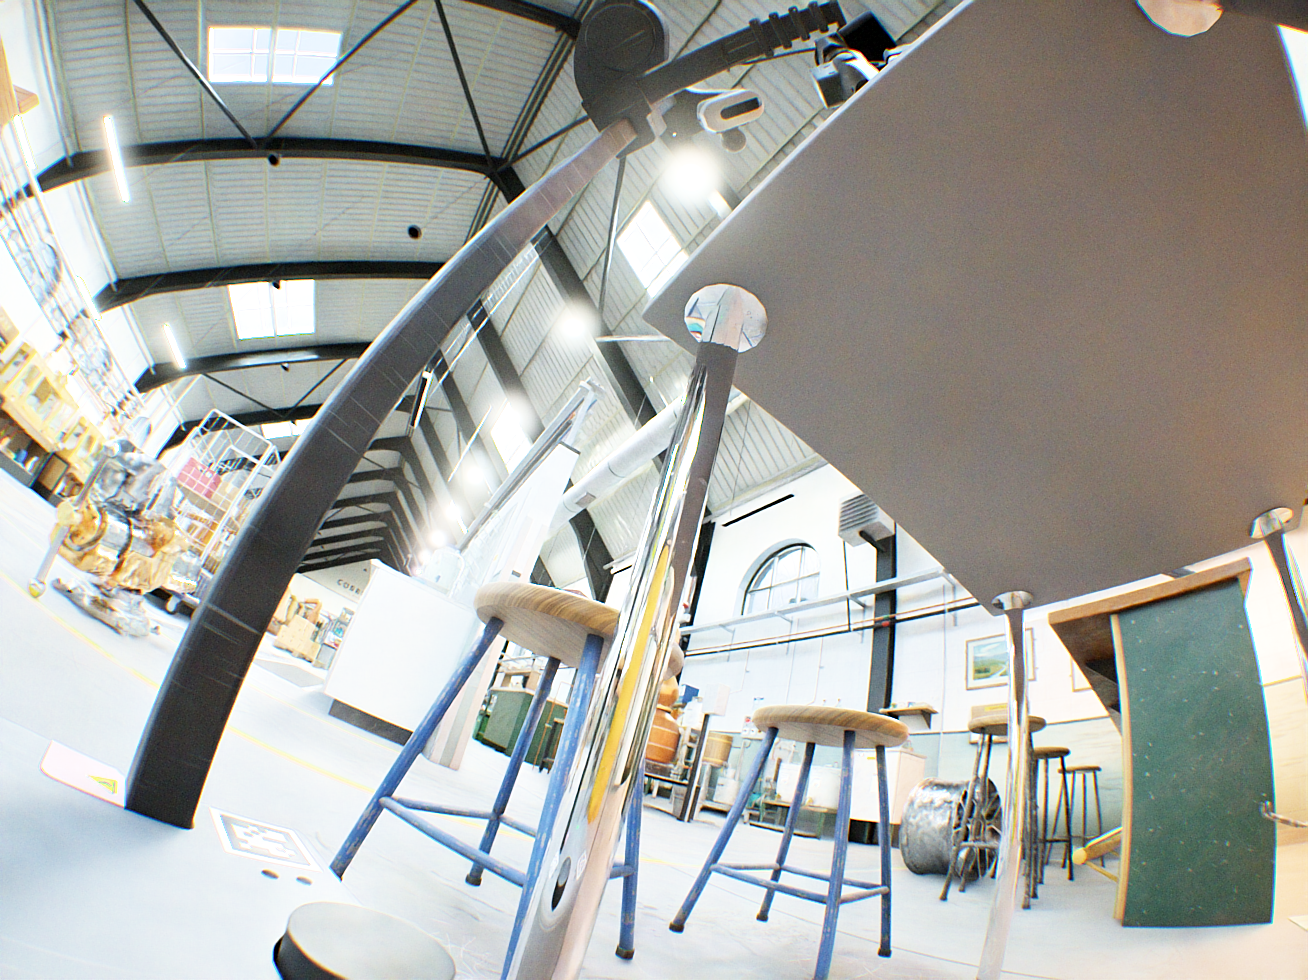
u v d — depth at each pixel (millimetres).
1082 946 496
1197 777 587
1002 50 176
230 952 86
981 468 531
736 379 542
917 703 3925
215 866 132
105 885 72
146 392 10100
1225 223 170
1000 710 3335
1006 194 265
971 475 547
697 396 386
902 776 3334
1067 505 522
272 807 555
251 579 201
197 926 88
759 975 501
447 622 2597
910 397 482
